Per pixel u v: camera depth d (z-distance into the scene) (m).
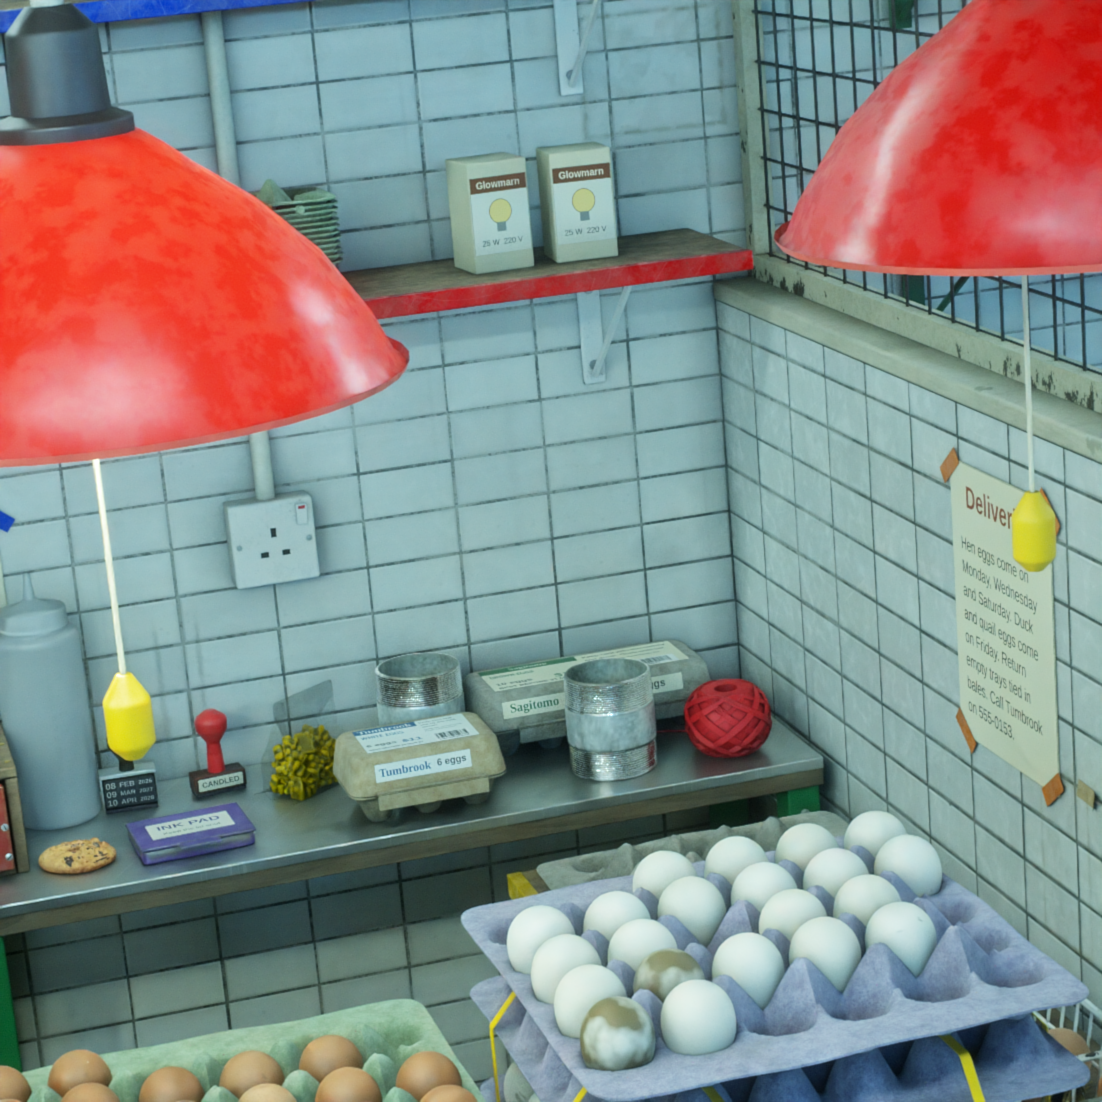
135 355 1.218
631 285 2.664
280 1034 1.747
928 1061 1.607
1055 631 2.216
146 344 1.221
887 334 2.540
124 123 1.299
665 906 1.706
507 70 2.776
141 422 1.209
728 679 2.794
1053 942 2.312
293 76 2.716
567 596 2.927
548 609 2.924
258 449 2.773
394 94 2.749
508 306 2.834
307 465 2.813
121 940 2.876
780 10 2.842
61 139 1.280
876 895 1.680
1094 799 2.193
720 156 2.860
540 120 2.797
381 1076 1.646
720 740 2.740
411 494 2.851
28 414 1.205
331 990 2.956
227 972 2.917
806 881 1.737
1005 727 2.335
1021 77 1.373
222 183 1.317
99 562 2.775
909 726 2.551
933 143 1.377
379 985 2.970
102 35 2.656
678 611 2.967
